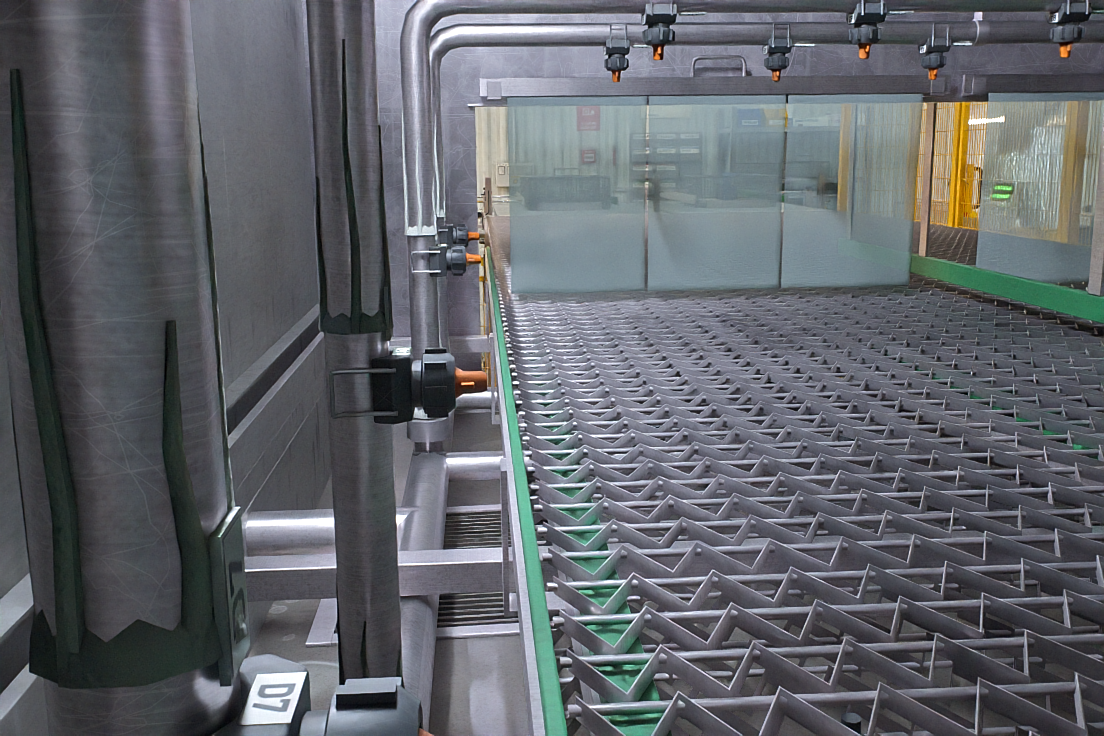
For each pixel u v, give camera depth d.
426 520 1.011
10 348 0.175
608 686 0.527
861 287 2.070
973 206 4.383
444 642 1.028
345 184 0.516
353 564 0.556
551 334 1.566
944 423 1.023
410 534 0.972
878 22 1.190
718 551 0.711
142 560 0.177
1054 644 0.562
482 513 1.390
